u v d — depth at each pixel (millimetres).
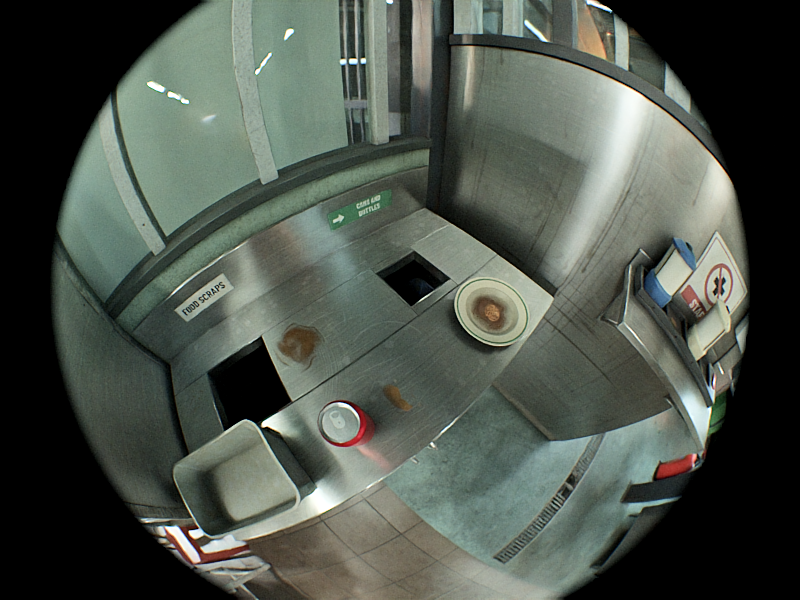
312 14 191
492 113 422
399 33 322
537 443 916
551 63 208
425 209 735
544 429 920
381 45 289
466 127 511
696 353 120
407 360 413
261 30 162
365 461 293
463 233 652
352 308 487
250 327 449
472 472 864
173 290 320
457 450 955
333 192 496
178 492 116
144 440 127
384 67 344
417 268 945
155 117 140
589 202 360
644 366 339
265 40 195
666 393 251
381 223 653
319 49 300
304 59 304
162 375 311
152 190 248
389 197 604
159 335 312
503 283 502
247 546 379
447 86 456
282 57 265
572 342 582
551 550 357
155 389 255
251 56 166
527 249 591
